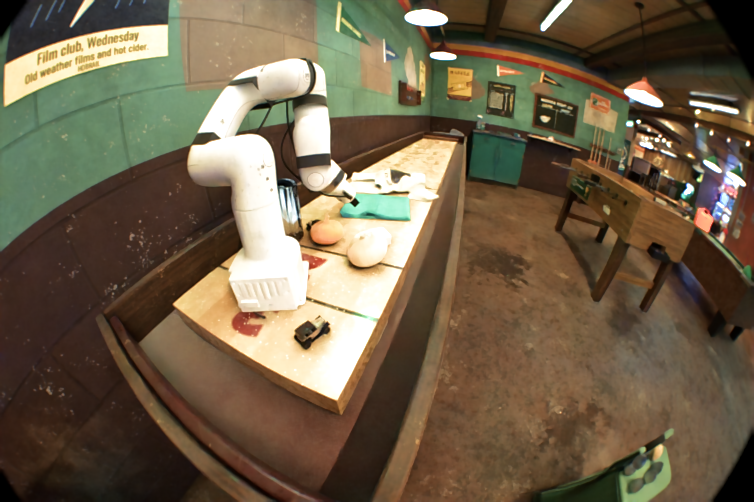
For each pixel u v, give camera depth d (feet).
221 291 1.428
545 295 4.790
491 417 2.714
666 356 2.349
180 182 1.603
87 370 0.844
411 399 0.753
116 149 0.970
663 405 1.540
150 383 0.718
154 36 0.806
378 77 4.784
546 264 5.841
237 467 0.526
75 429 0.547
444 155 5.451
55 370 0.550
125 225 1.199
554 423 2.359
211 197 1.964
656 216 2.631
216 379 1.113
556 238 7.160
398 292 1.677
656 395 1.813
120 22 0.475
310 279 1.547
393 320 1.547
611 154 8.605
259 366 1.047
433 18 3.616
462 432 2.597
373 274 1.588
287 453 0.825
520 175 12.223
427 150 5.992
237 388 1.088
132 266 1.305
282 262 1.278
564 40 5.773
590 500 0.697
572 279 5.205
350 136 4.301
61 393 0.544
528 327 4.068
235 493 0.417
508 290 5.033
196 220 1.859
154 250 1.491
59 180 0.597
